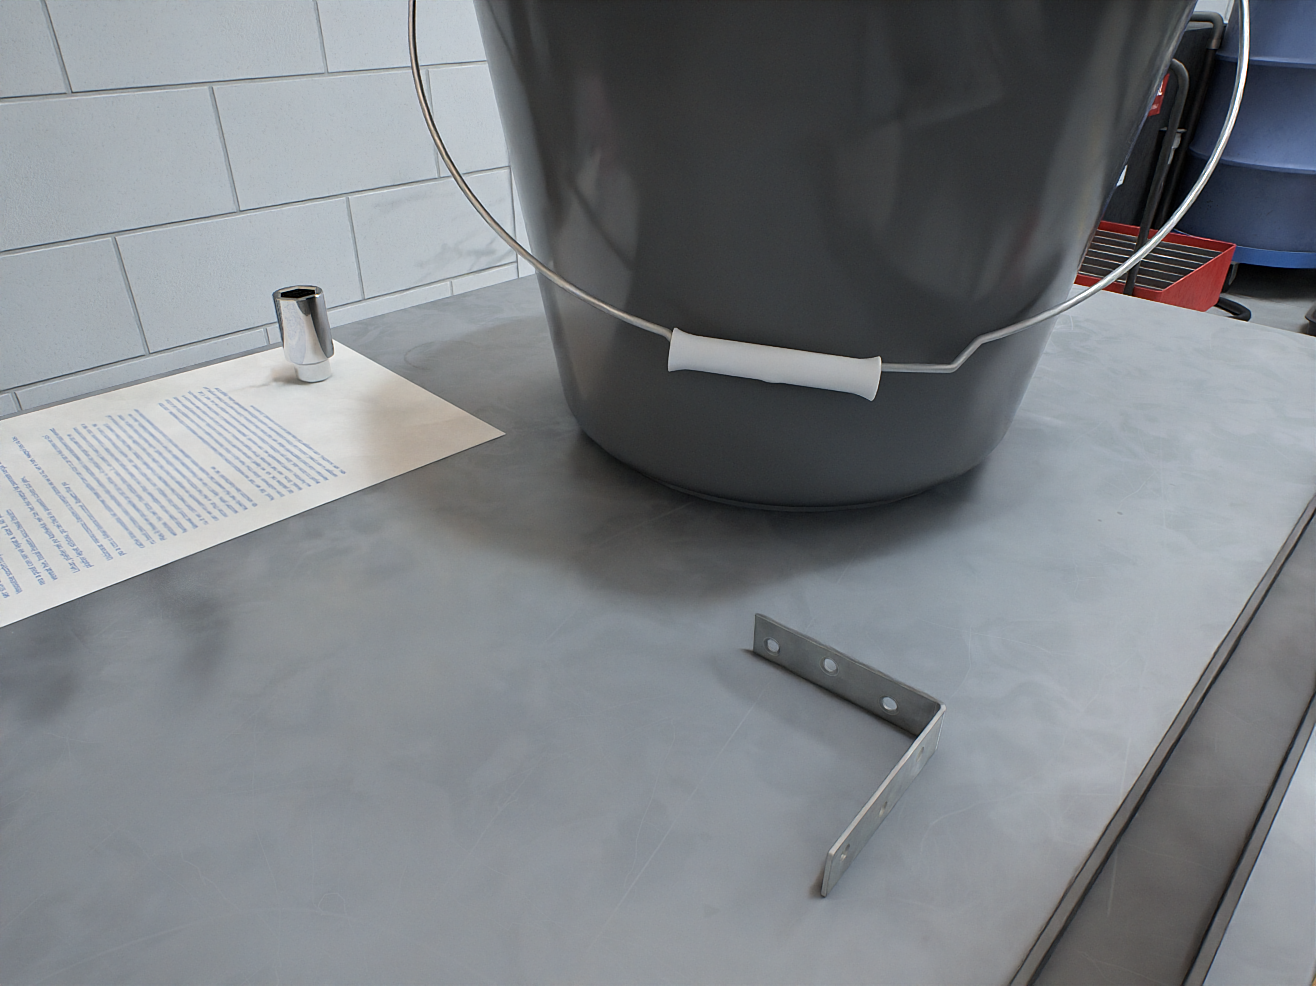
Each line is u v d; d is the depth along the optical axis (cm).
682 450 40.5
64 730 30.5
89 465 46.3
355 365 57.9
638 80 31.1
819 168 30.9
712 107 30.4
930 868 26.0
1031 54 29.1
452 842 26.7
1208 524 42.1
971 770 29.2
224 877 25.6
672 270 35.0
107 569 38.4
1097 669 33.4
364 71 161.2
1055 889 25.4
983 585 37.9
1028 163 31.9
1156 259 252.2
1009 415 42.9
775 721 31.0
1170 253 256.3
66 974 23.1
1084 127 32.2
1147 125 296.9
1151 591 37.6
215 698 31.8
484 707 31.5
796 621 35.7
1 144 128.1
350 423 50.7
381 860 26.1
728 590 37.5
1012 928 24.4
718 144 31.2
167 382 55.5
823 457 38.8
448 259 187.9
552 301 42.4
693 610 36.3
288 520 42.0
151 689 32.2
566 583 37.8
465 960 23.5
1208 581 38.2
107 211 140.5
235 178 152.2
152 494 43.8
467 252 190.6
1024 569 38.9
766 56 28.4
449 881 25.5
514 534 41.0
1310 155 283.8
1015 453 48.1
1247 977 23.2
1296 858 26.4
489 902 25.0
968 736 30.4
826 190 31.3
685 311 35.9
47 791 28.2
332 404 52.8
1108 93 31.8
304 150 158.7
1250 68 286.5
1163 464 47.1
